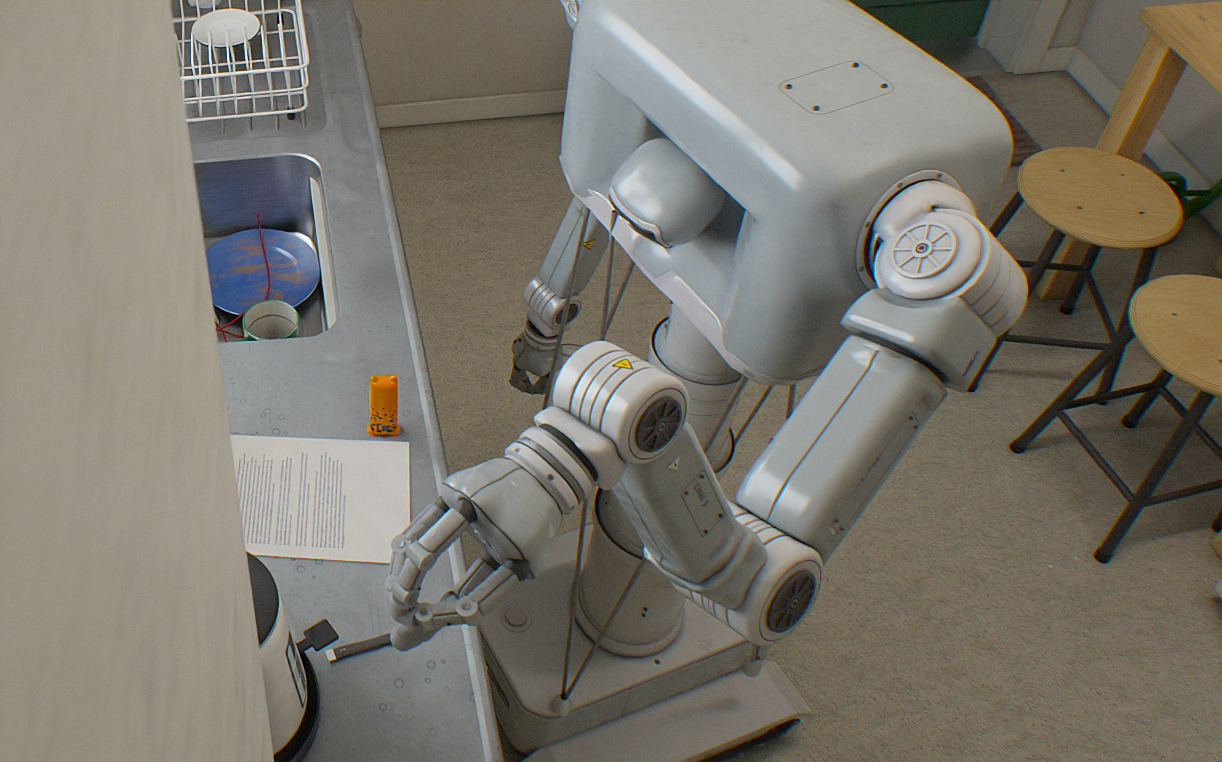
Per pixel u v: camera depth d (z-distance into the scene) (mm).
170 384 301
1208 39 1932
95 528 204
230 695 427
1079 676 1835
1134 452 2127
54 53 187
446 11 3011
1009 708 1821
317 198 1795
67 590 182
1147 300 1860
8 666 148
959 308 891
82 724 188
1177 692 1780
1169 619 1873
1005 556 2023
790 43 1102
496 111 3203
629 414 743
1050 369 2307
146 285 268
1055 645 1883
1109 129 2178
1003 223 2274
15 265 159
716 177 1090
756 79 1070
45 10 182
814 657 1952
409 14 3023
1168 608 1888
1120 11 2780
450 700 1136
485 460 2379
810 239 999
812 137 1000
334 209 1715
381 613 1219
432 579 1240
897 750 1808
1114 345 1922
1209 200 2459
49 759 166
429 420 1399
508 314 2669
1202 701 1759
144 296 265
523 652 1814
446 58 3109
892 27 3152
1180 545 1969
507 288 2731
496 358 2577
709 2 1174
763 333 1095
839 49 1084
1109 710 1783
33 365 167
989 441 2208
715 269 1197
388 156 3164
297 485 1358
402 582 745
